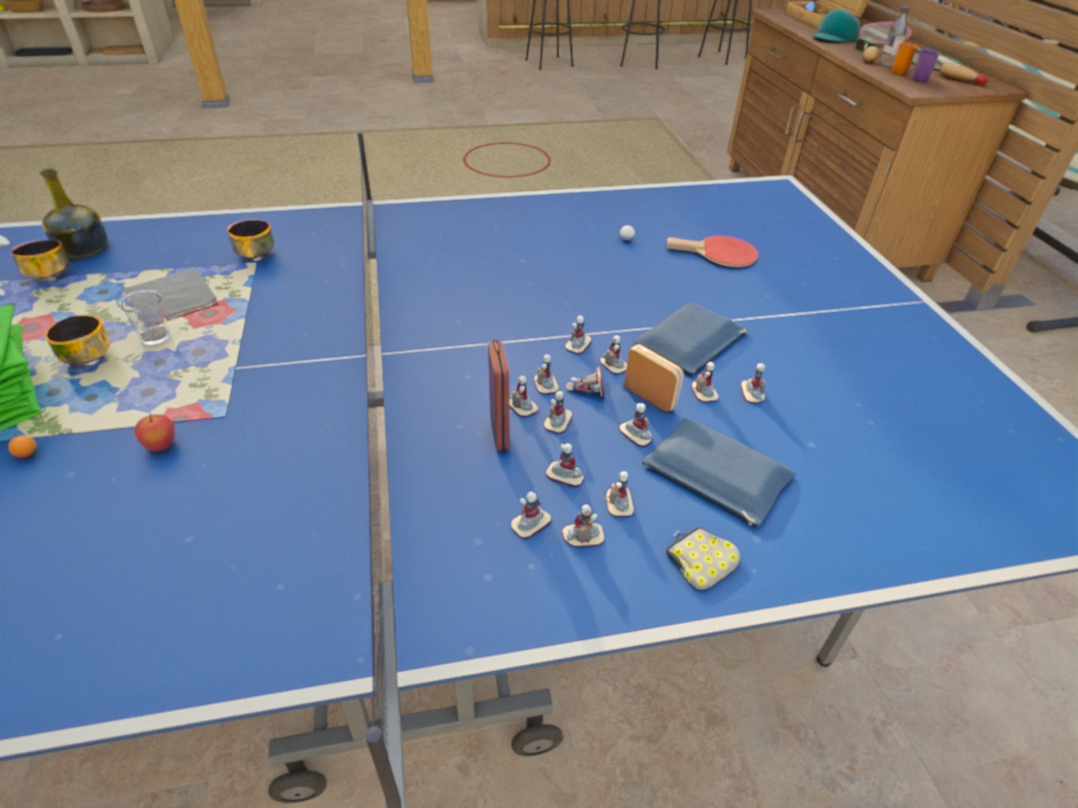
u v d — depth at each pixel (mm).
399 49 5972
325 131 4507
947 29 3055
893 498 1231
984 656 1837
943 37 3081
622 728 1669
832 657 1776
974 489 1253
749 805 1549
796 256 1879
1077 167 2956
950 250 3167
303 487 1214
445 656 984
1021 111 2742
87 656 970
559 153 4335
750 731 1672
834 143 3145
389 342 1538
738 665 1799
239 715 917
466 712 1461
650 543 1143
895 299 1729
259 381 1426
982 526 1189
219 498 1190
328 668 966
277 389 1409
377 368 2680
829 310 1682
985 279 3004
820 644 1850
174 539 1123
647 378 1380
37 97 4840
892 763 1625
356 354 1503
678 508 1201
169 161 4086
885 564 1124
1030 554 1147
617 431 1342
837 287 1764
